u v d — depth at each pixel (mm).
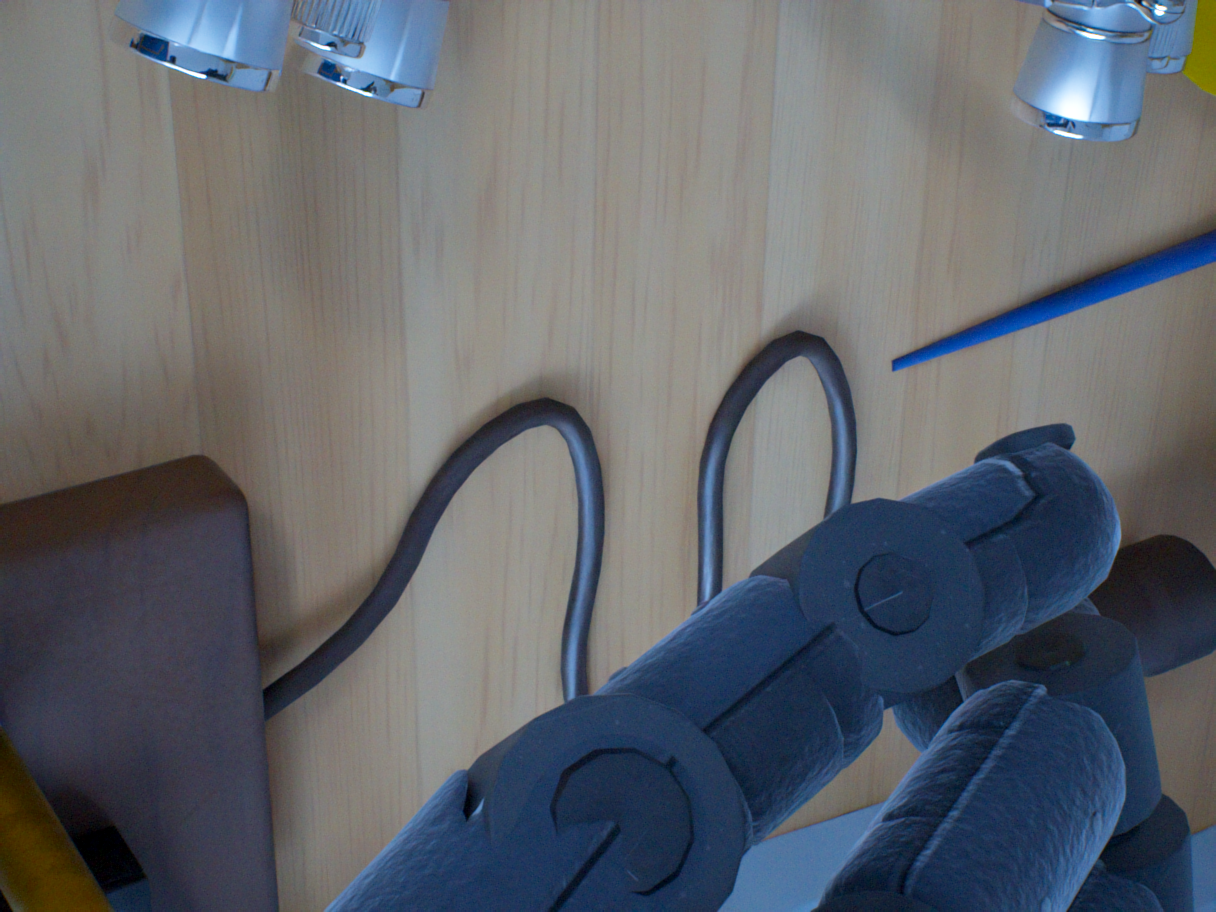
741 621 189
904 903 179
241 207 397
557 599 483
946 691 259
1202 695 642
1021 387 537
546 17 415
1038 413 545
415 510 446
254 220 400
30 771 399
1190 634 562
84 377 395
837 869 189
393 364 431
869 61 464
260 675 420
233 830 431
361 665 460
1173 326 559
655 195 448
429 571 459
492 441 445
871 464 520
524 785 175
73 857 350
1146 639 557
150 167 384
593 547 474
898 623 191
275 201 400
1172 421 576
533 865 172
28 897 342
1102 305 540
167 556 395
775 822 188
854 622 190
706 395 480
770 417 494
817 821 568
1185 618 560
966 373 524
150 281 393
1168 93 520
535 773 176
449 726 482
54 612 387
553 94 424
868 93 468
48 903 339
